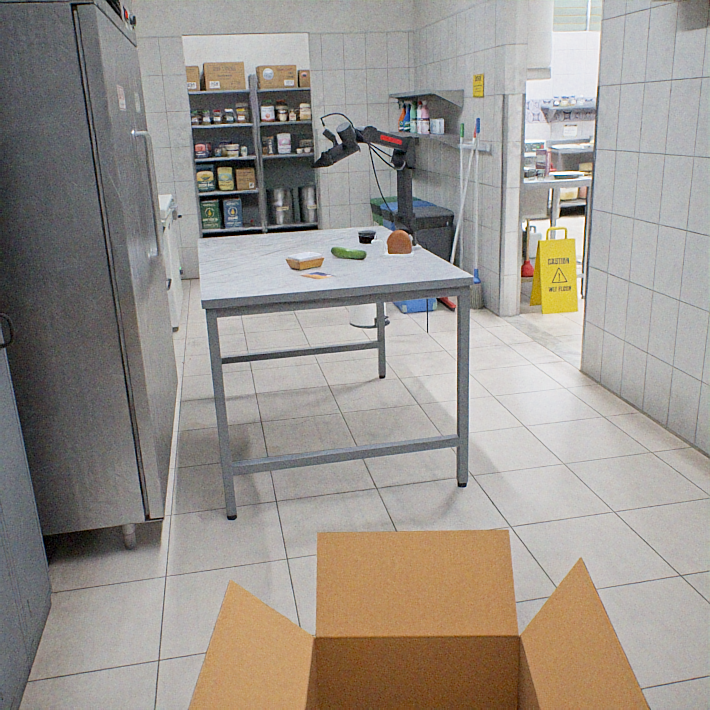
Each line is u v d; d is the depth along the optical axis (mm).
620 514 2661
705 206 2931
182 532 2665
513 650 1643
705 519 2607
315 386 4043
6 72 2014
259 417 3657
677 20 2990
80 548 2591
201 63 8839
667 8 3045
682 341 3163
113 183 2154
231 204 9018
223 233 9487
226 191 8942
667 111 3112
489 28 4908
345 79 6632
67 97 2061
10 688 1806
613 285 3674
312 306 2550
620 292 3616
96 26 2025
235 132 9147
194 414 3728
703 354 3032
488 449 3211
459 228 5452
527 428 3404
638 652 1991
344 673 1680
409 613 1661
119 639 2126
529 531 2579
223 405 2590
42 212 2138
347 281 2637
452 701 1693
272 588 2327
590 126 9992
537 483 2904
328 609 1674
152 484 2459
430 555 1711
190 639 2114
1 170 2084
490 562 1697
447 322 5152
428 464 3098
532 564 2393
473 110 5345
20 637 1922
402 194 3110
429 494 2856
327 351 3999
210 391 4035
